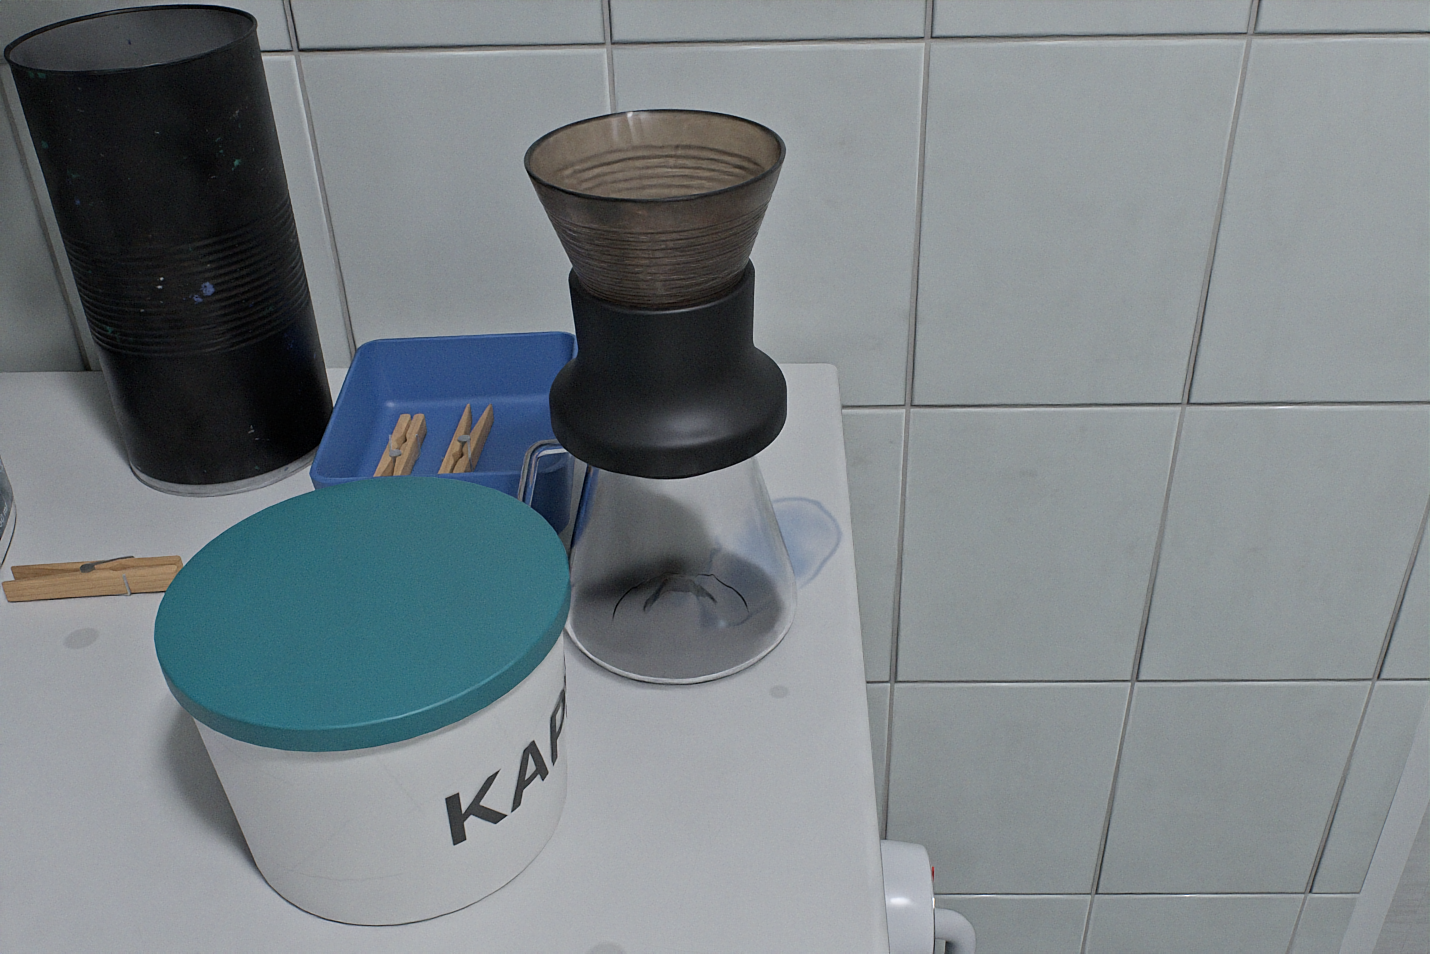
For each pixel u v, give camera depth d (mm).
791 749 490
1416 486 782
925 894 498
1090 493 791
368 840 402
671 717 505
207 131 556
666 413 461
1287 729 887
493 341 680
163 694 522
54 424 697
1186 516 798
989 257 711
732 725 501
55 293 737
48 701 520
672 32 652
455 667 388
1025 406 762
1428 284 713
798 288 724
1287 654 852
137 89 534
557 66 663
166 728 506
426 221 709
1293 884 969
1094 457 777
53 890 443
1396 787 914
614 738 497
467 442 643
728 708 508
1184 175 684
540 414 686
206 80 548
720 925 426
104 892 442
